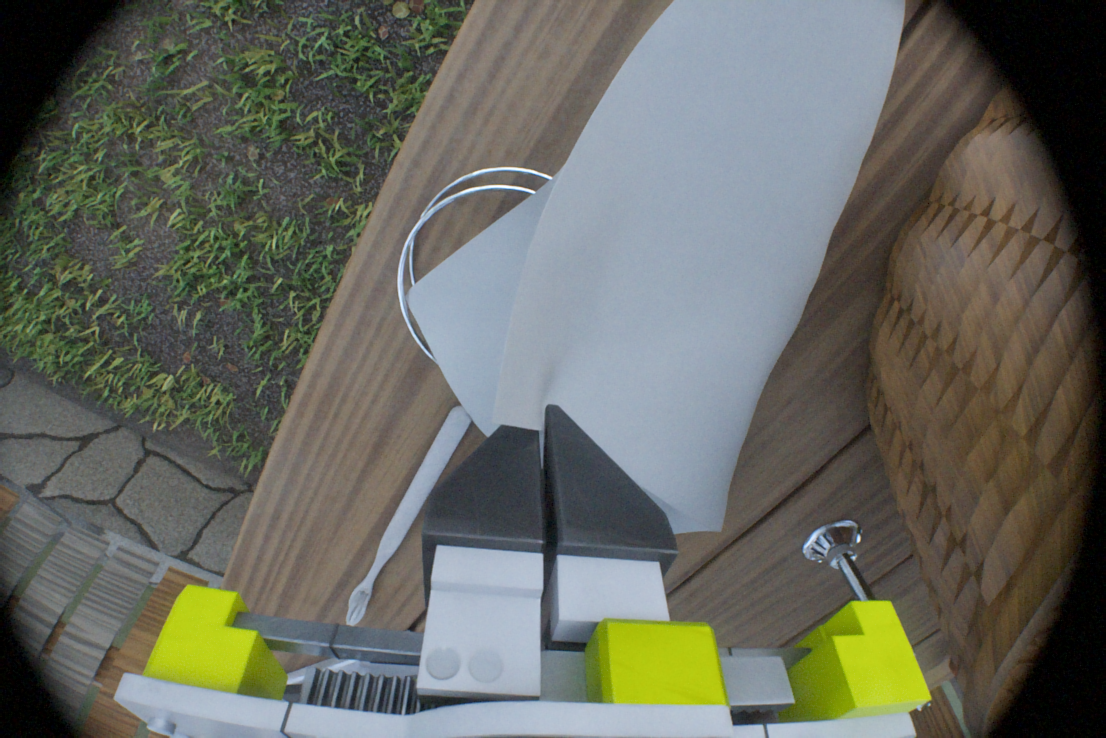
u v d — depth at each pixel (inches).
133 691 3.09
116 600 35.06
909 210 7.40
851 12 4.59
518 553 4.09
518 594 3.95
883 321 7.46
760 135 5.33
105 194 33.73
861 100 5.35
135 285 37.94
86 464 41.01
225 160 32.67
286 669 14.90
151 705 3.06
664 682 3.24
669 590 12.71
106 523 38.66
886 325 7.43
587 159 4.43
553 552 4.29
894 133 6.76
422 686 3.37
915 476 6.56
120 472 42.58
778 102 5.12
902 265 7.07
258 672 3.89
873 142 6.84
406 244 6.70
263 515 10.94
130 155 31.89
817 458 10.29
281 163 33.44
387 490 10.55
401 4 28.27
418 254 7.75
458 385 7.38
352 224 36.04
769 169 5.66
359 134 32.64
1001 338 4.69
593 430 7.23
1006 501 4.45
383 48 29.78
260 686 3.94
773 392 9.33
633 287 6.09
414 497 10.23
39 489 36.70
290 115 31.73
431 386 9.11
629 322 6.45
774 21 4.49
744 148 5.39
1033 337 4.19
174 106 30.82
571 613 3.76
